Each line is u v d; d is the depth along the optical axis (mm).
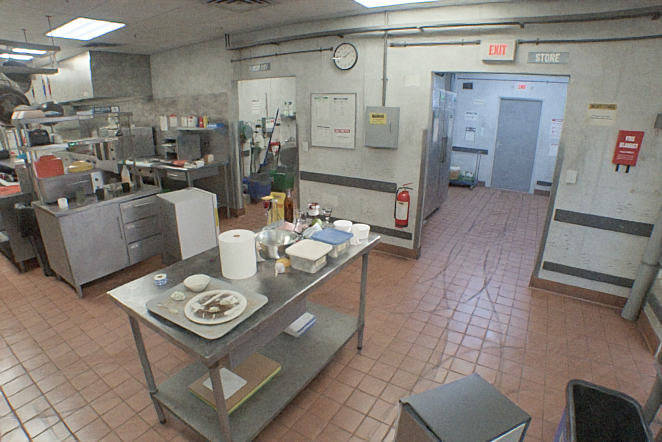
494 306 3062
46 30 3554
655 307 2429
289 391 1814
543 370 2235
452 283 3495
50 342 2442
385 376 2263
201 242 3462
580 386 1326
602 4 2409
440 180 5418
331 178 4335
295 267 1818
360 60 3703
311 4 3194
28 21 3192
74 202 3051
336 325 2406
